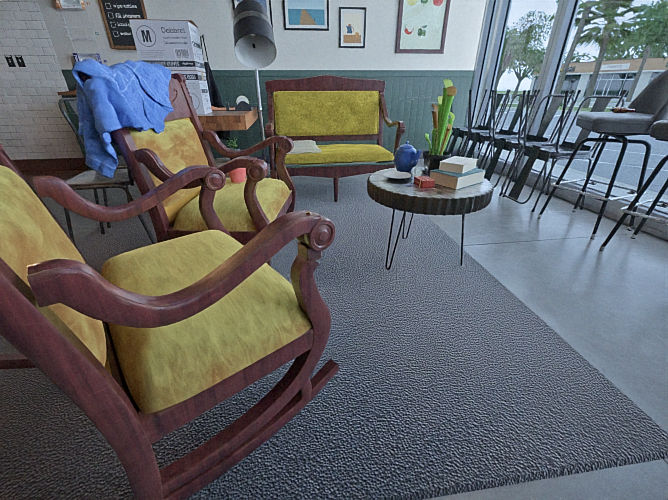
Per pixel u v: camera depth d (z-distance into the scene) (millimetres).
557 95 2814
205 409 699
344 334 1283
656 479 816
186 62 2036
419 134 4339
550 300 1501
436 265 1778
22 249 489
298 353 844
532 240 2089
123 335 719
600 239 2098
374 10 3613
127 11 3314
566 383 1067
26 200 660
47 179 871
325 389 1050
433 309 1425
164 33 1953
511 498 779
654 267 1771
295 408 927
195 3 3368
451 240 2067
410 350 1204
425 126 4300
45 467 837
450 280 1639
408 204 1426
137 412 629
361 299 1495
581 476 823
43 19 3261
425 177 1561
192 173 1109
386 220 2383
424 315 1388
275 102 2864
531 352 1192
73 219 2461
